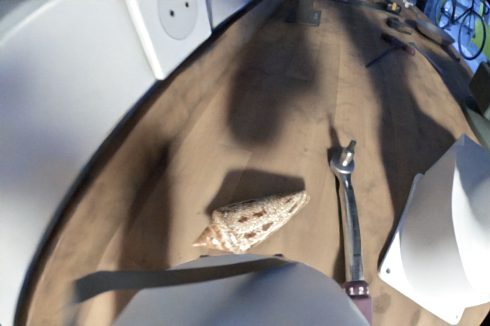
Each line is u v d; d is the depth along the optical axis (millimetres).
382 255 150
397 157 205
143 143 199
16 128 62
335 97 268
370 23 442
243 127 249
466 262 71
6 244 58
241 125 251
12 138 61
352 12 493
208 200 199
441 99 257
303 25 423
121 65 114
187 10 140
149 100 204
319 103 263
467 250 75
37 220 80
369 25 432
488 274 57
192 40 161
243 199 197
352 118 244
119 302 145
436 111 242
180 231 183
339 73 301
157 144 221
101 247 167
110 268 164
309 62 323
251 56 346
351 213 161
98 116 110
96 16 84
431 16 2474
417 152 205
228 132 247
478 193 86
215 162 224
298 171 209
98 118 110
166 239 180
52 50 68
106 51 100
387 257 144
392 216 169
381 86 279
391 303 124
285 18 455
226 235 145
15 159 64
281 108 263
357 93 271
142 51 126
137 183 204
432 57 343
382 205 177
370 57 331
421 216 131
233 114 264
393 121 236
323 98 268
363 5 535
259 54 349
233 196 200
